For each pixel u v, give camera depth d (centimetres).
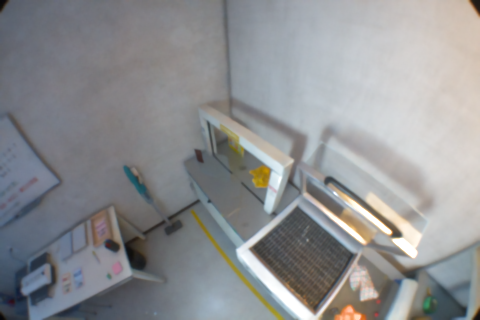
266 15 67.7
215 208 126.7
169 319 98.7
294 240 84.4
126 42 62.8
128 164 109.1
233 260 147.6
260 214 107.3
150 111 100.0
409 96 37.2
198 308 110.2
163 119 110.6
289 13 57.8
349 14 38.5
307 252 78.3
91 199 97.0
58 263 65.5
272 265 74.9
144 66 79.2
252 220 104.3
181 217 184.0
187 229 172.8
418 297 34.7
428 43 21.1
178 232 169.6
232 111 149.3
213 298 118.5
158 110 103.8
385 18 28.7
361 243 68.9
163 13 64.5
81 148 75.8
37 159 52.0
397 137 48.5
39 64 33.0
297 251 79.4
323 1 42.3
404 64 33.0
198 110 119.6
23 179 46.1
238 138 90.7
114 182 107.0
